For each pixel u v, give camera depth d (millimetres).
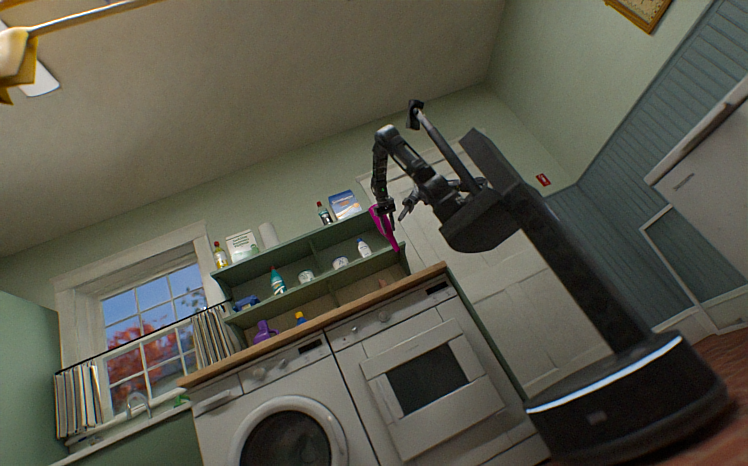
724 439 925
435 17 2699
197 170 2905
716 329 2193
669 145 2130
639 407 1010
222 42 2199
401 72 2990
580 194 2884
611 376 1051
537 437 1530
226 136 2764
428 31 2774
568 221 2777
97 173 2542
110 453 1628
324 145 3185
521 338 2404
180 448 1631
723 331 2155
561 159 2981
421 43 2837
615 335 1186
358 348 1717
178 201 2960
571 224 2764
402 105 3307
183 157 2747
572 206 2835
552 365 2322
